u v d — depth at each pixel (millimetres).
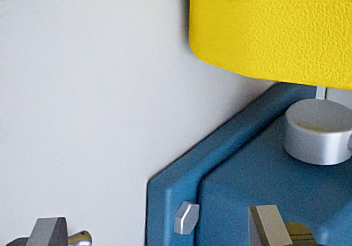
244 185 421
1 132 320
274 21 369
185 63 411
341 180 428
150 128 403
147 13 373
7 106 319
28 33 316
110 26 355
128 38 367
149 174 414
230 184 421
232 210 418
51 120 342
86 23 342
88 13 341
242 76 461
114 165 388
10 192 335
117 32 360
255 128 461
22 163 335
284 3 365
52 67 333
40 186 349
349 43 367
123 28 362
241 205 415
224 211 421
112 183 391
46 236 227
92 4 341
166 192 409
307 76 378
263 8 367
